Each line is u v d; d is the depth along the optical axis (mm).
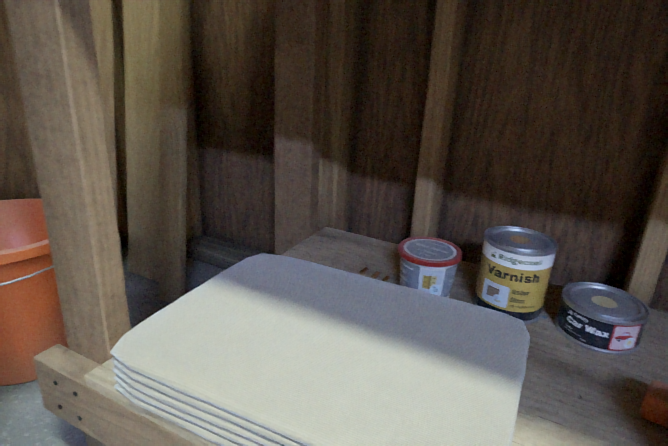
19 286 795
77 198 564
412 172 1070
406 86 1018
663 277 897
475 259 1061
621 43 820
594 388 630
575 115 885
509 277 738
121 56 1332
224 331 603
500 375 552
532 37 880
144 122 1141
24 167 1207
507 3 882
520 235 784
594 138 882
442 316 659
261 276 738
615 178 885
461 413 491
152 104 1118
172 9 962
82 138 538
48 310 848
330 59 996
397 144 1066
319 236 1050
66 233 597
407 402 501
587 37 840
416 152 1051
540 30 870
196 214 1399
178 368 533
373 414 482
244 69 1198
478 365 567
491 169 986
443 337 615
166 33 981
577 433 556
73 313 647
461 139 997
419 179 983
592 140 884
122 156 1345
